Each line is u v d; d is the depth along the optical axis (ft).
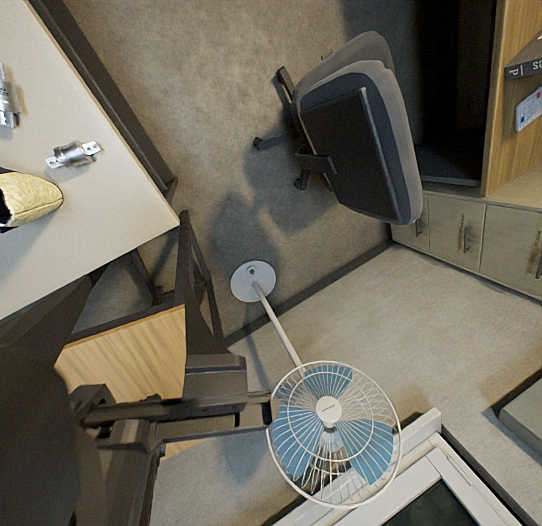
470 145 4.168
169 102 3.447
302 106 2.174
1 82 0.852
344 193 2.515
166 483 3.593
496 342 3.358
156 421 0.343
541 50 2.193
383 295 4.810
